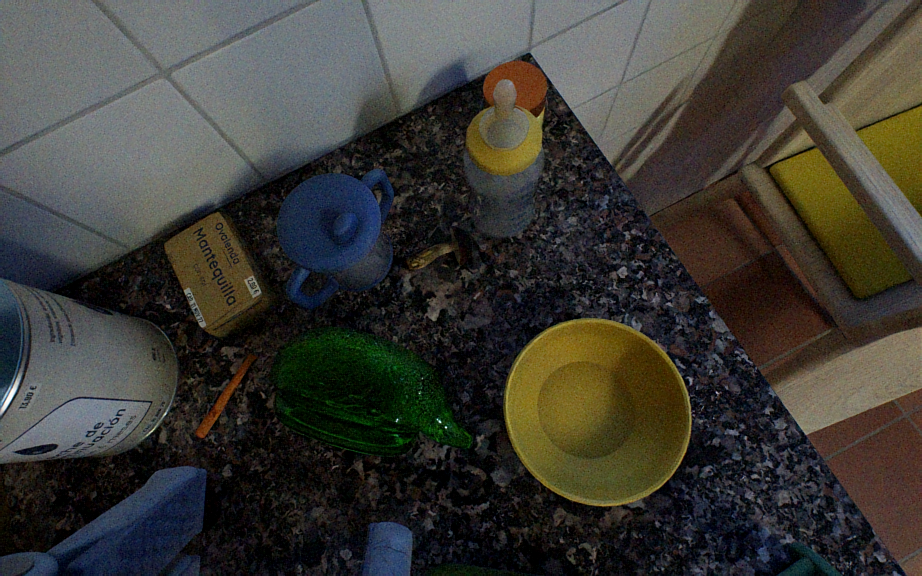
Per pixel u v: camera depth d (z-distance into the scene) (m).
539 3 0.431
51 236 0.403
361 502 0.378
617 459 0.352
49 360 0.299
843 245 0.688
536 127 0.323
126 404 0.365
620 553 0.349
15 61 0.276
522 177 0.426
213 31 0.315
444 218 0.438
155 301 0.445
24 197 0.358
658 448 0.340
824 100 0.598
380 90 0.433
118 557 0.100
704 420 0.368
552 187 0.435
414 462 0.382
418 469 0.380
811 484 0.349
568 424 0.366
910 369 0.890
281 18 0.329
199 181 0.427
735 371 0.375
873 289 0.668
